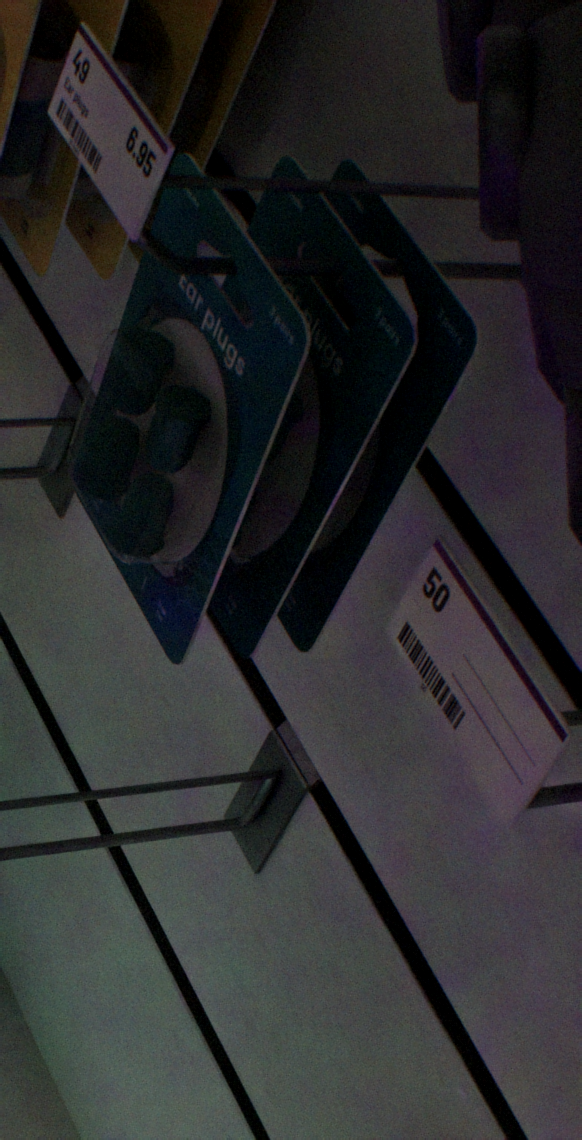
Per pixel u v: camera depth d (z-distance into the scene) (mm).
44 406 873
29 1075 923
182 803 817
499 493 649
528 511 639
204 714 799
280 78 716
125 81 505
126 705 844
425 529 680
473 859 678
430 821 694
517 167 95
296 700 749
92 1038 893
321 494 596
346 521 621
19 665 918
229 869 795
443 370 577
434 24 647
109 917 872
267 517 619
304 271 573
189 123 711
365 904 728
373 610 708
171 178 533
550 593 635
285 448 608
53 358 863
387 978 722
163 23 683
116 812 859
